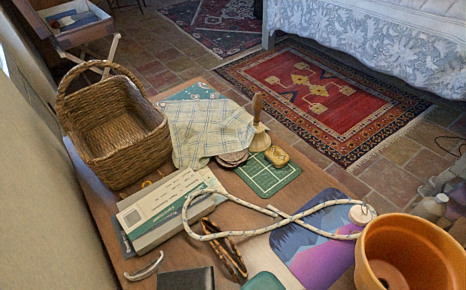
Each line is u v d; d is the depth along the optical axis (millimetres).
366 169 1518
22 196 347
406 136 1667
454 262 366
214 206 554
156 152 614
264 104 1986
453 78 1408
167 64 2535
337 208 547
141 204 554
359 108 1871
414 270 424
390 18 1483
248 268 481
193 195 548
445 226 1256
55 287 296
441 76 1430
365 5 1566
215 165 654
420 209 1181
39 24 1568
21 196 344
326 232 506
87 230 563
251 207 559
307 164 634
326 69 2246
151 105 641
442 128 1689
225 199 578
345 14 1664
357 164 1542
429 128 1697
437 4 1328
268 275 419
